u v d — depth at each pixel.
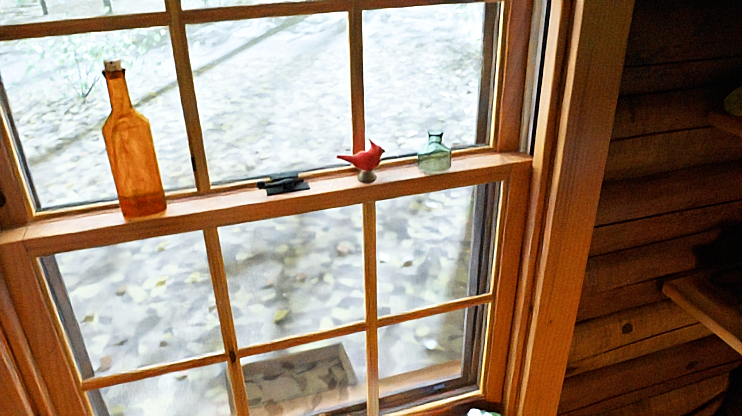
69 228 0.749
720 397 1.394
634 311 1.155
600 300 1.076
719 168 1.042
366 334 0.987
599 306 1.085
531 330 1.039
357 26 0.786
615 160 0.933
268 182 0.852
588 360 1.148
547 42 0.823
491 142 0.946
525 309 1.027
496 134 0.938
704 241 1.114
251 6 0.735
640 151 0.939
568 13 0.787
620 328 1.143
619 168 0.945
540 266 0.975
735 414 1.400
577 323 1.121
